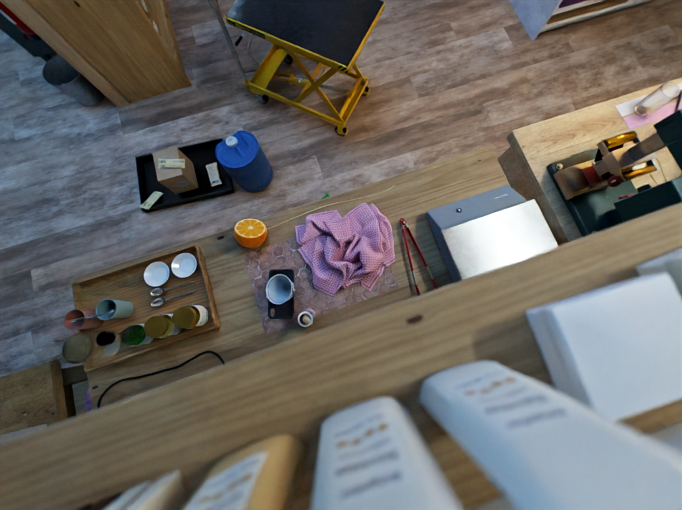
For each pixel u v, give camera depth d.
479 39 2.209
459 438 0.208
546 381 0.312
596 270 0.338
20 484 0.286
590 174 0.934
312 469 0.292
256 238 0.859
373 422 0.244
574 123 1.043
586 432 0.162
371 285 0.909
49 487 0.286
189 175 1.831
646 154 0.794
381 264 0.923
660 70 2.170
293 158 1.986
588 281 0.335
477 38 2.210
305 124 2.041
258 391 0.307
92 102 2.017
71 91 1.882
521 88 2.123
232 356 0.866
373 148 2.009
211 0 1.429
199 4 2.245
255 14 1.450
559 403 0.195
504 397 0.220
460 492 0.290
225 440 0.297
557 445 0.159
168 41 2.004
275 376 0.310
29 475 0.288
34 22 1.454
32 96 2.061
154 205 1.854
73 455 0.292
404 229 0.954
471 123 2.058
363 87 1.939
